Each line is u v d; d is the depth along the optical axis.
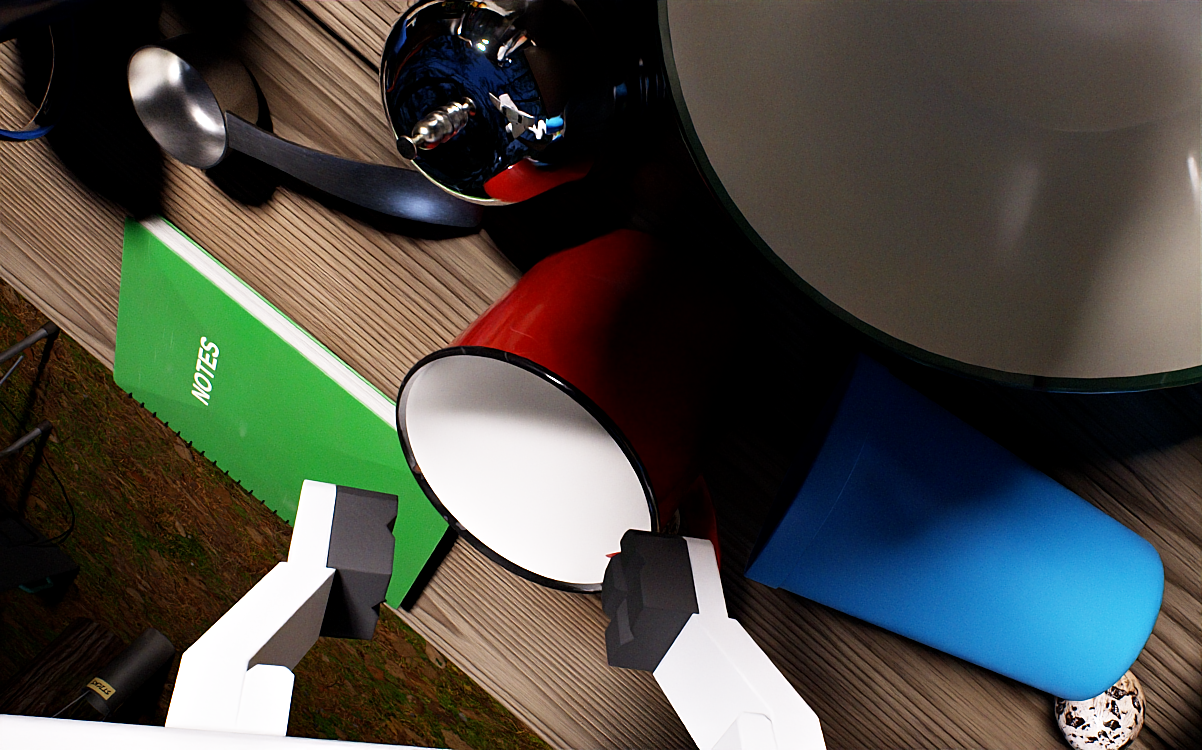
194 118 0.383
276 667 0.130
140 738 0.111
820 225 0.240
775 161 0.239
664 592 0.161
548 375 0.261
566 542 0.327
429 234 0.369
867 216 0.246
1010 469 0.279
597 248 0.310
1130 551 0.272
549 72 0.256
